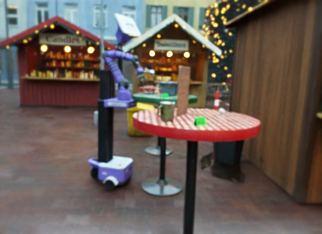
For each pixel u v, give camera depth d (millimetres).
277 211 2524
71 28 8074
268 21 3436
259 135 3623
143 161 3780
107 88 2842
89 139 4895
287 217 2421
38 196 2662
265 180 3265
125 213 2400
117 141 4813
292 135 2839
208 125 1233
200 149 4481
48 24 8009
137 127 1319
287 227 2260
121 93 2786
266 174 3406
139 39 8458
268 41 3426
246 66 4123
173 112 1299
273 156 3235
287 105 2951
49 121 6457
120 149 4333
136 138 5069
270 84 3347
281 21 3111
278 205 2642
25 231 2079
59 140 4770
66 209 2437
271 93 3317
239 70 4410
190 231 1563
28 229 2107
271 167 3281
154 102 2476
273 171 3227
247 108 4045
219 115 1545
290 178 2861
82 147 4379
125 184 3002
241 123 1313
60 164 3573
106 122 2877
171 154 4146
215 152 3908
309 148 2574
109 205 2531
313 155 2604
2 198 2589
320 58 2430
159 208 2503
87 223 2227
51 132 5352
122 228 2171
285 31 3021
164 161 2900
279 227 2257
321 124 2554
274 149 3213
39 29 7922
